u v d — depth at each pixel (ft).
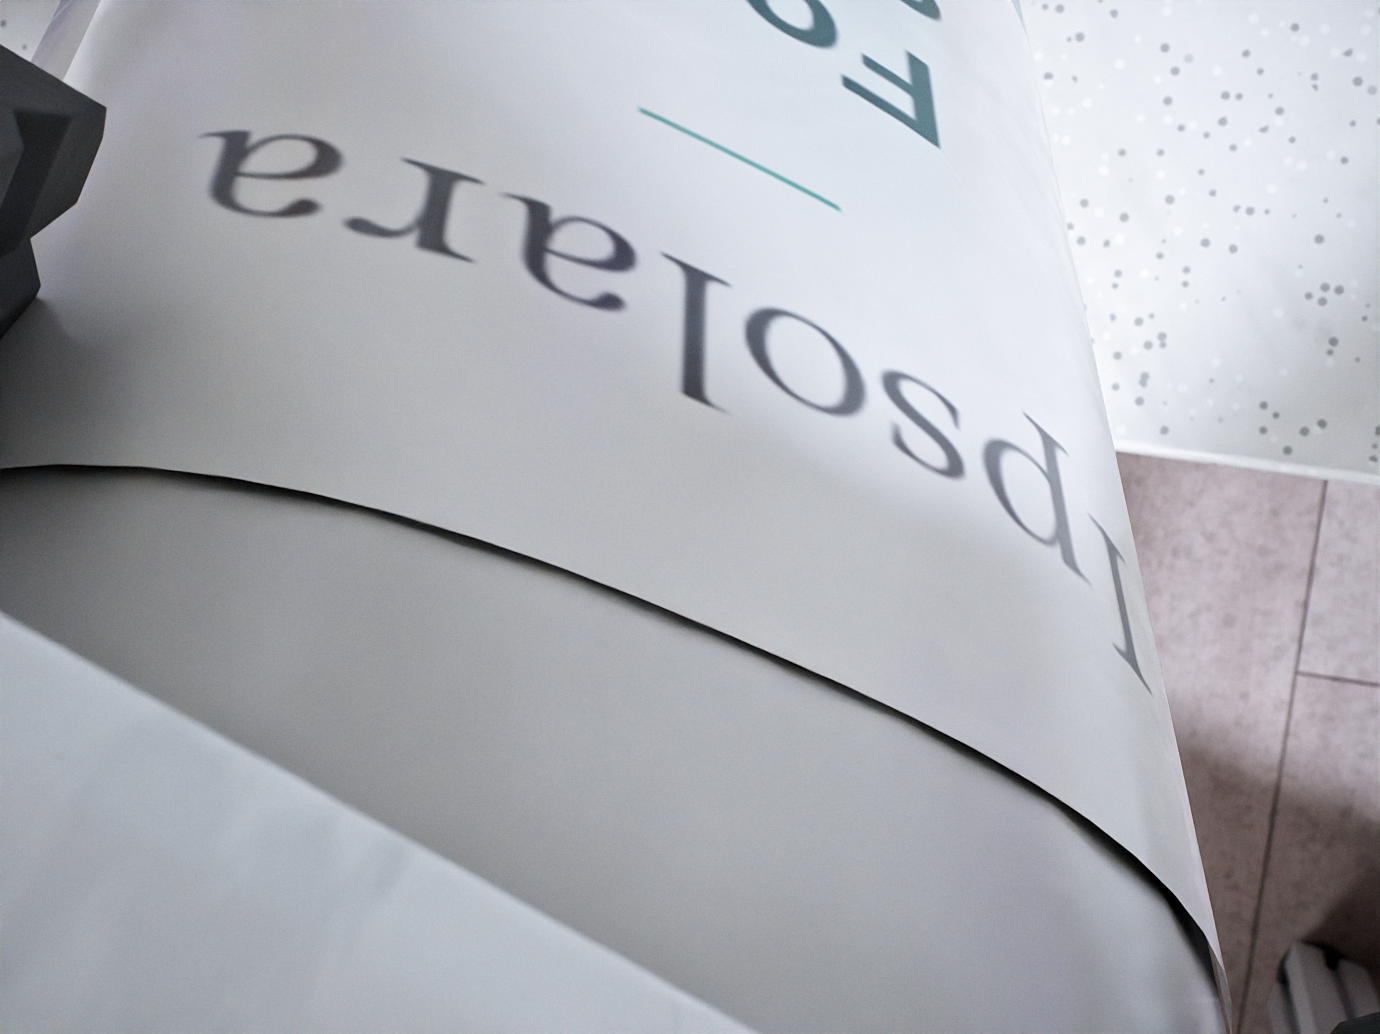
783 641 0.314
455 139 0.370
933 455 0.372
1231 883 3.913
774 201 0.403
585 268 0.357
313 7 0.392
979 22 0.537
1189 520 3.899
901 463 0.364
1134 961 0.320
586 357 0.339
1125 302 1.031
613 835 0.273
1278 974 3.854
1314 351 1.013
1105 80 1.029
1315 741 3.868
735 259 0.381
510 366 0.329
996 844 0.312
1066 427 0.421
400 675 0.277
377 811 0.261
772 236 0.394
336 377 0.314
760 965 0.271
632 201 0.378
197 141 0.356
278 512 0.293
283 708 0.267
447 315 0.333
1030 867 0.314
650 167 0.389
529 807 0.269
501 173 0.367
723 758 0.292
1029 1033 0.290
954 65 0.502
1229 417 1.023
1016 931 0.302
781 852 0.285
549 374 0.332
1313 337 1.013
